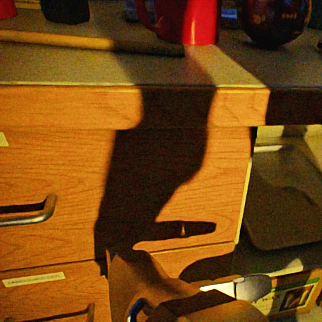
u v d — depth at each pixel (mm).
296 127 1052
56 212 340
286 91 276
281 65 333
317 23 538
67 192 327
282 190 806
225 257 477
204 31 353
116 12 467
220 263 484
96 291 448
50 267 393
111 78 247
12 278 387
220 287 258
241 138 341
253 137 368
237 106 272
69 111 237
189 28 346
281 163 913
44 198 324
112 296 261
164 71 275
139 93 242
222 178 371
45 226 348
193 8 334
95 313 483
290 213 736
